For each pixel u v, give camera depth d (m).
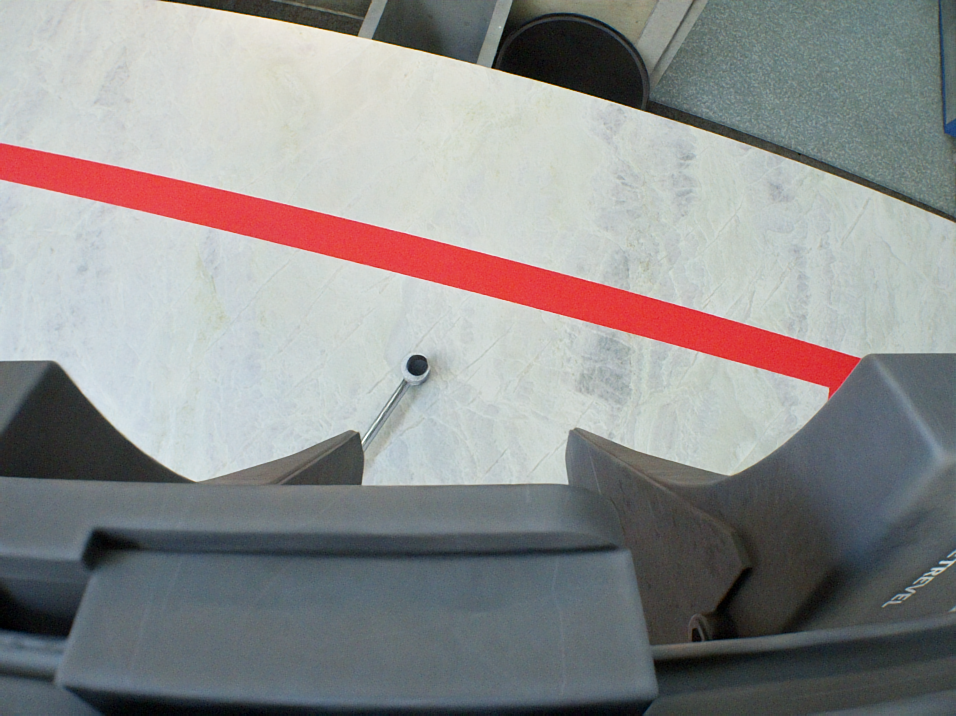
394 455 0.489
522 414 0.502
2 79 0.509
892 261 0.551
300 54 0.534
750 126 1.374
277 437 0.484
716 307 0.528
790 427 0.518
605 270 0.525
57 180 0.499
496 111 0.539
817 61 1.422
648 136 0.548
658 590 0.089
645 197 0.538
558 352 0.511
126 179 0.504
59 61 0.516
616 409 0.508
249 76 0.527
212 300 0.495
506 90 0.543
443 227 0.519
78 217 0.496
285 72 0.530
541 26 1.109
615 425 0.506
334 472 0.124
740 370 0.522
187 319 0.491
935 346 0.542
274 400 0.488
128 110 0.514
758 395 0.520
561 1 1.128
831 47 1.434
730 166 0.550
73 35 0.521
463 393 0.500
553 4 1.142
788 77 1.406
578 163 0.538
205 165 0.512
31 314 0.481
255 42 0.532
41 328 0.480
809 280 0.540
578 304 0.519
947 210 1.393
